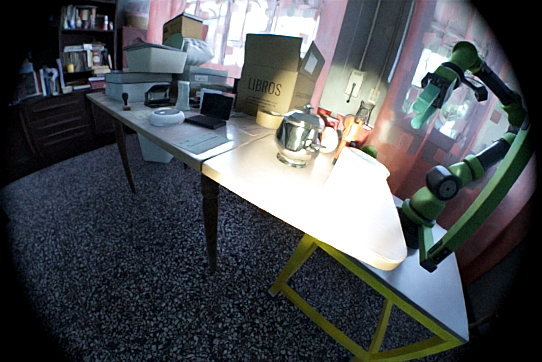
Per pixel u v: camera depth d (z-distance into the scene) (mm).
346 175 255
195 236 953
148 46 495
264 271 866
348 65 869
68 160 1137
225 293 713
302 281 850
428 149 832
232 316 625
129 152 1543
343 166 260
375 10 626
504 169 130
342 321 665
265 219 1219
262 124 576
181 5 1040
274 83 587
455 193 309
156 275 682
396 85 679
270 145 433
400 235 233
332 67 923
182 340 480
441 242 238
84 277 509
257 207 1311
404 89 772
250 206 1303
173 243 868
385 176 219
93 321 384
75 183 953
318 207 254
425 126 785
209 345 494
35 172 836
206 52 833
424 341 246
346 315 694
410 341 537
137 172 1305
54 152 989
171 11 1035
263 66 575
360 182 237
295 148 313
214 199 514
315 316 527
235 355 483
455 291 264
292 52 495
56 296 364
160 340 449
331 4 609
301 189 287
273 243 1048
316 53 558
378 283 314
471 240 667
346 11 709
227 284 756
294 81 550
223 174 276
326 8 632
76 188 919
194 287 696
